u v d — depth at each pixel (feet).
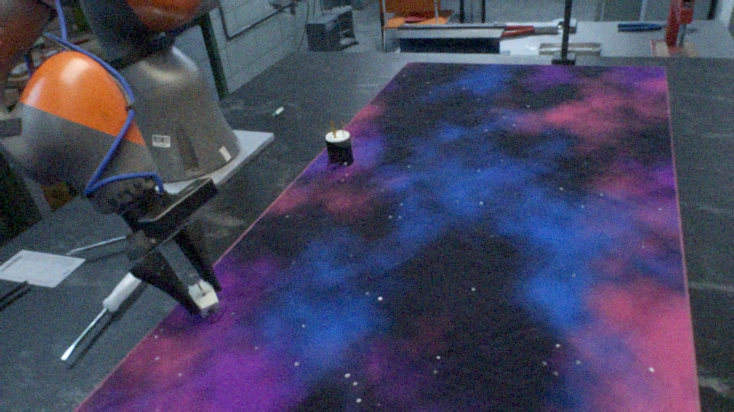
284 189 3.650
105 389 2.362
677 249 2.724
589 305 2.471
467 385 2.179
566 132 3.892
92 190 2.306
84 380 2.423
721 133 3.653
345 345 2.423
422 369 2.268
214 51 9.359
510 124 4.086
